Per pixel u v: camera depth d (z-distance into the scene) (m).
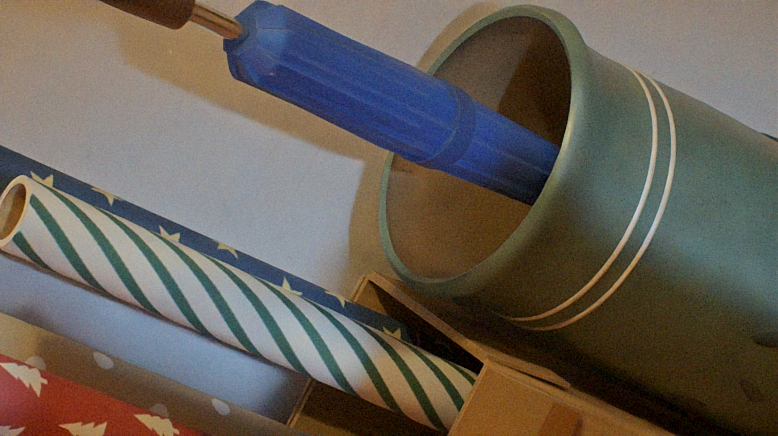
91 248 1.230
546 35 1.395
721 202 1.376
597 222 1.331
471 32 1.430
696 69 1.594
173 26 1.077
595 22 1.542
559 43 1.391
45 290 1.434
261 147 1.464
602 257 1.344
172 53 1.412
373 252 1.532
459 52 1.445
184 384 1.505
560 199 1.301
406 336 1.472
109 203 1.344
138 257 1.247
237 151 1.457
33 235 1.212
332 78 1.147
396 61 1.204
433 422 1.383
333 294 1.447
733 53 1.603
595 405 1.413
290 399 1.546
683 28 1.576
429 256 1.422
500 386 1.362
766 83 1.626
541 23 1.389
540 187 1.312
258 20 1.115
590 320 1.380
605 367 1.442
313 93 1.147
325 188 1.497
